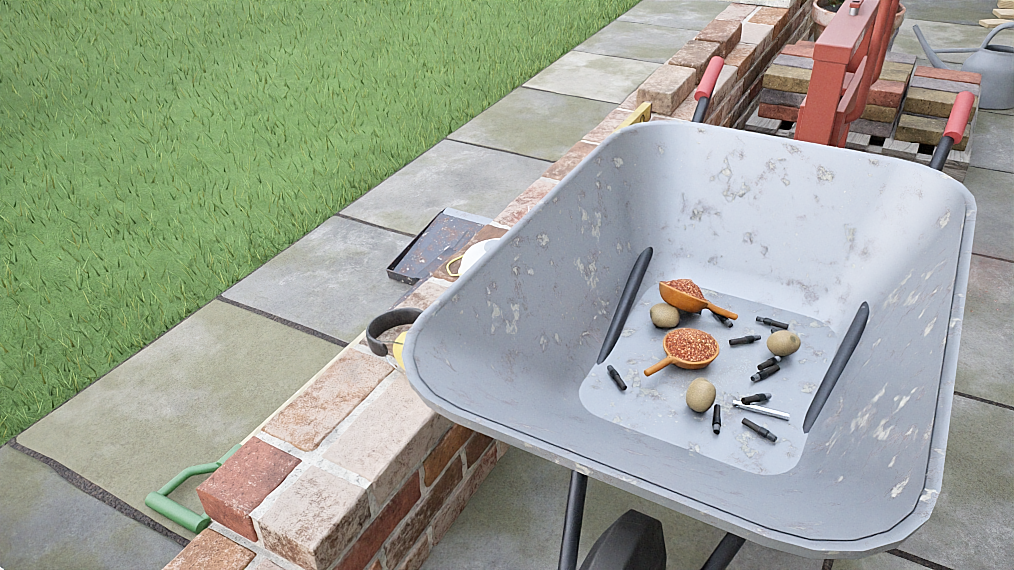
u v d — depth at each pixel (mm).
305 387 1665
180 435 1612
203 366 1792
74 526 1428
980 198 2318
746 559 1328
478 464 1445
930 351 936
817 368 1230
